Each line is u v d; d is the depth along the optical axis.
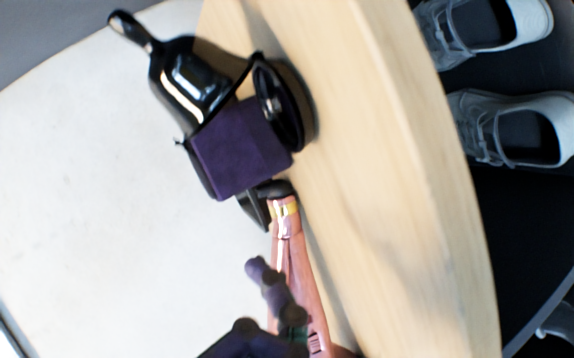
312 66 0.164
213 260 0.525
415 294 0.177
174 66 0.159
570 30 0.241
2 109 0.406
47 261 0.454
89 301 0.478
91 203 0.465
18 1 0.220
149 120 0.475
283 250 0.293
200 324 0.531
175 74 0.160
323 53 0.148
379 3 0.115
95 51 0.440
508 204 0.370
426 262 0.153
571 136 0.265
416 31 0.121
